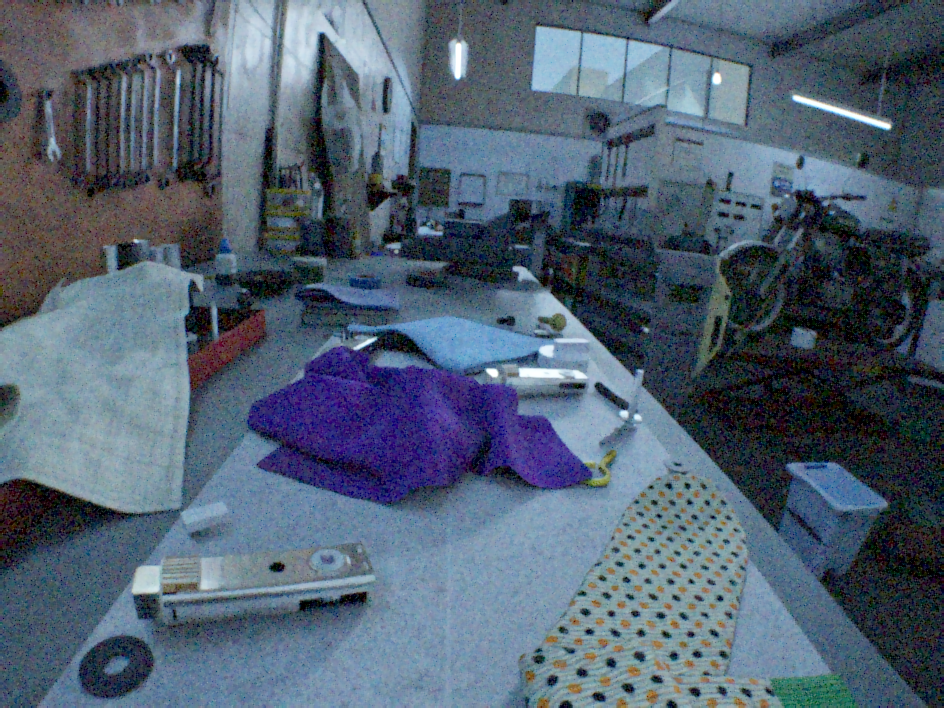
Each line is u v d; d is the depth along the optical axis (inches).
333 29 72.47
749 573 8.05
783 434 109.94
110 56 23.11
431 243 39.19
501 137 259.83
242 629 6.31
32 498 7.52
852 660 6.06
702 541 8.79
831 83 244.81
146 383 11.56
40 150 19.53
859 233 102.13
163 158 31.12
